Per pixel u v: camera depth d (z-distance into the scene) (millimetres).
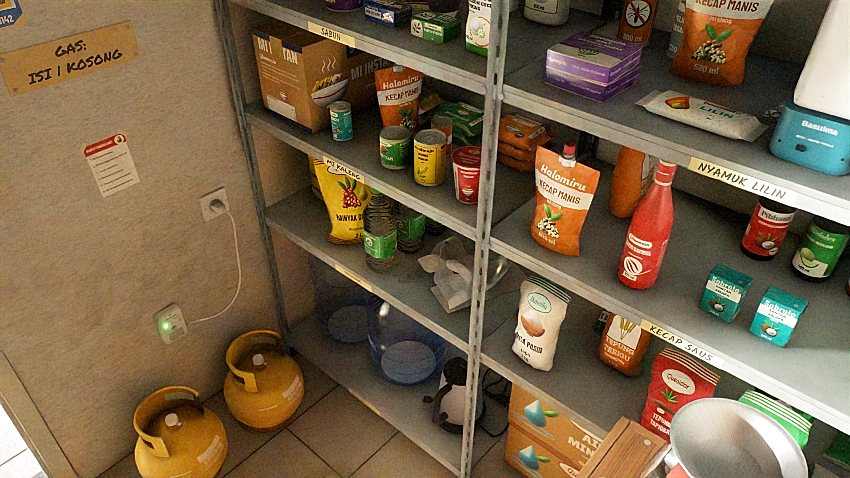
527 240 1325
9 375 1653
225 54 1703
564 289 1740
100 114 1553
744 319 1146
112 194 1662
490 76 1133
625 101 1070
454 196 1453
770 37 1208
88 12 1438
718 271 1118
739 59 1093
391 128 1549
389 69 1526
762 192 907
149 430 1915
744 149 944
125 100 1584
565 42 1108
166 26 1585
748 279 1101
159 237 1826
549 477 1820
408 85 1566
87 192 1610
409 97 1578
